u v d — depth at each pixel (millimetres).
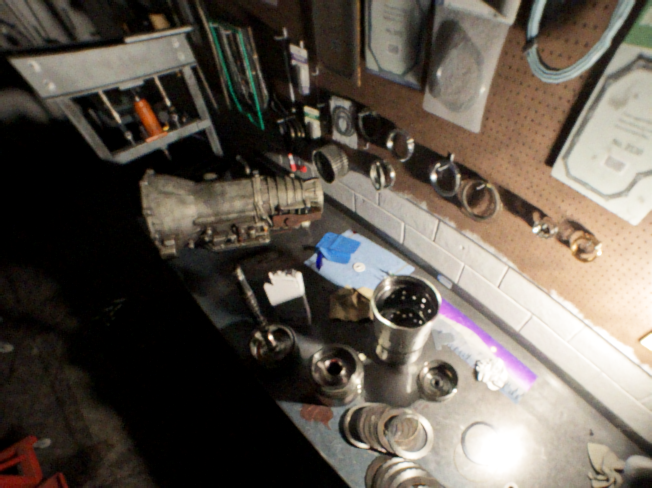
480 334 1587
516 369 1496
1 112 3324
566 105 750
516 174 987
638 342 1007
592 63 669
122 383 2408
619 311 1000
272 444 2207
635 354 1043
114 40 1559
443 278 1692
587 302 1084
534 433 1347
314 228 1949
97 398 2340
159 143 1936
